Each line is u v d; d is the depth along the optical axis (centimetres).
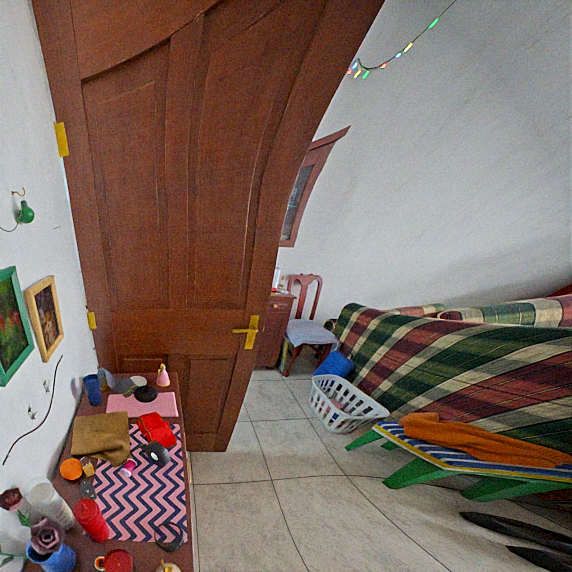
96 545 50.1
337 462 134.1
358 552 97.7
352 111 139.4
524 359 111.8
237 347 107.9
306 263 190.3
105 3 53.9
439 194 159.8
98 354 123.2
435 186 157.5
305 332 192.3
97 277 97.9
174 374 104.1
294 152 60.9
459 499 115.7
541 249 180.1
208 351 112.0
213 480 143.4
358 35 53.4
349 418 137.6
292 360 206.0
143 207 78.1
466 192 160.3
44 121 58.7
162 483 62.7
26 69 51.7
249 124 59.2
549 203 166.7
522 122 147.7
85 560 47.0
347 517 108.3
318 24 53.1
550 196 164.9
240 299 94.5
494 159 153.7
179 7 52.8
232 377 119.1
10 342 48.3
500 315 149.5
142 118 61.2
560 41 137.2
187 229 80.3
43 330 63.8
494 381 115.9
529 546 105.1
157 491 60.8
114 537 51.4
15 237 48.8
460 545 102.4
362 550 98.2
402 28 129.7
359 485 120.5
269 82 55.8
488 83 139.9
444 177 155.7
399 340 141.2
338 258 183.1
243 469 145.9
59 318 73.0
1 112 41.4
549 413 109.1
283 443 156.3
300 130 58.8
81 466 66.6
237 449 160.1
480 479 123.7
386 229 169.2
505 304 151.4
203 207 74.5
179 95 57.7
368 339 159.5
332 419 149.8
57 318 72.3
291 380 213.4
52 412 71.6
